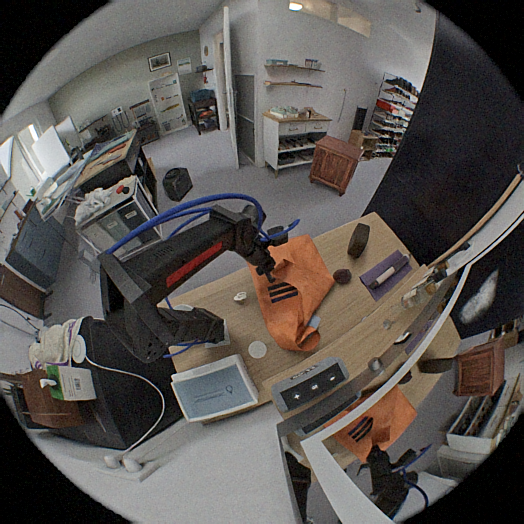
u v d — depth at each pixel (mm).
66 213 1917
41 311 920
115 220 1099
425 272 443
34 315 777
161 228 1684
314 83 1411
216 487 84
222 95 2369
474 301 137
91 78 1021
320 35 814
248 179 2092
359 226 600
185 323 258
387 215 952
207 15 815
